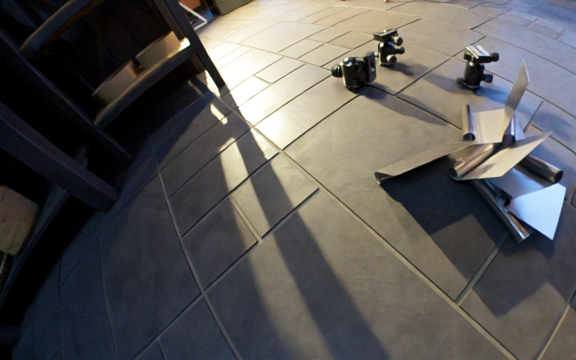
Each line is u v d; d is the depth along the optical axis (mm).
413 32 687
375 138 452
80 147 560
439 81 514
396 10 843
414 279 312
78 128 594
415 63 573
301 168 455
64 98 370
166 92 863
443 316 280
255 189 448
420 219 354
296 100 573
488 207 339
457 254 316
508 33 624
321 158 453
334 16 911
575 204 302
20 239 356
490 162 313
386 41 504
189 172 527
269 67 723
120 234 485
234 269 373
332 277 337
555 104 418
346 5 995
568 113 400
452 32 657
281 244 379
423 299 297
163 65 546
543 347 226
